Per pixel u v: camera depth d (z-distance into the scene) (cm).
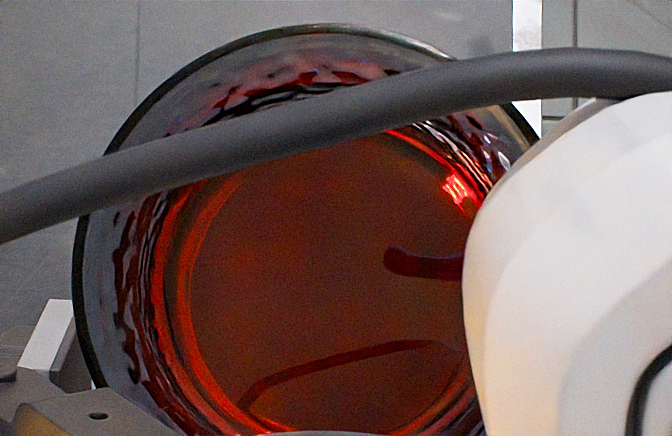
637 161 9.3
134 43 128.6
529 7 129.4
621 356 9.2
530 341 9.4
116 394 22.0
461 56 129.2
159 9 128.8
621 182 9.3
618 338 9.2
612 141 9.7
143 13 128.8
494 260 9.9
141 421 21.1
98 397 21.9
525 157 10.8
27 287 127.3
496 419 9.7
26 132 128.0
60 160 128.0
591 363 9.2
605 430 9.4
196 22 128.9
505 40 129.4
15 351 26.3
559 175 9.9
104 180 10.5
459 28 129.3
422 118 10.4
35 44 128.4
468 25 129.4
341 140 10.5
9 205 10.6
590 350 9.2
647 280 9.1
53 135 128.1
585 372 9.3
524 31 129.3
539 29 129.4
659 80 10.3
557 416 9.4
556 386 9.3
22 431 21.8
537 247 9.5
